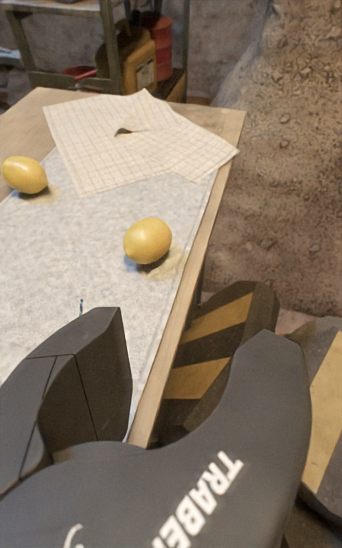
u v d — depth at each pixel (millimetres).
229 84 1360
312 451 683
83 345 109
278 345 112
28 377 94
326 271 1155
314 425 714
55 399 94
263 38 941
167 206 447
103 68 1628
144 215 436
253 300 748
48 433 89
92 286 363
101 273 374
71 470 69
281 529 60
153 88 1874
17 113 648
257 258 1209
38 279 371
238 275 1246
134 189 473
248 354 105
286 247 1173
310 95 964
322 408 737
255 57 1022
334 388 765
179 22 2440
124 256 390
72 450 86
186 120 593
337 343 837
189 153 526
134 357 308
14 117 638
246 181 1129
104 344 121
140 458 70
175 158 519
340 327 976
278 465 68
